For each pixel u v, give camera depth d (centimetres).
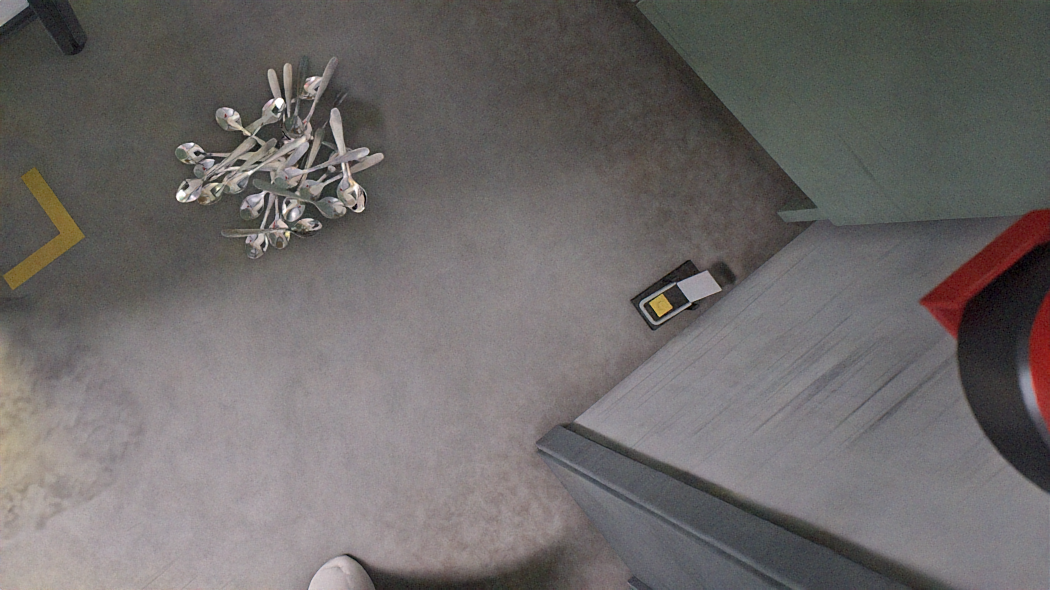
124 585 91.3
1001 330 40.0
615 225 98.4
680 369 88.3
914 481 55.1
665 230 98.3
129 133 100.7
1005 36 60.9
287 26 103.1
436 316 96.5
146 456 93.8
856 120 77.1
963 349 41.5
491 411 94.6
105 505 92.8
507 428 94.2
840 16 71.3
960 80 66.0
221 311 96.8
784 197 98.9
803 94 80.5
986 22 61.4
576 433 89.1
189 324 96.5
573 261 97.6
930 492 53.5
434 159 99.9
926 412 59.8
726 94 89.9
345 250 98.0
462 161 99.9
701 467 70.9
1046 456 38.5
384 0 103.6
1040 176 65.7
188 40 102.8
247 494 93.0
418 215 98.7
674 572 74.8
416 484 93.1
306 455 93.8
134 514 92.7
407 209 98.9
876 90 73.1
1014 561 46.0
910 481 55.3
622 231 98.3
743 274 97.3
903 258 79.3
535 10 103.3
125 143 100.4
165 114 101.1
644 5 92.1
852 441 61.9
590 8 103.4
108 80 101.9
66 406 94.8
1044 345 38.1
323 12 103.4
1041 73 60.5
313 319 96.5
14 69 102.2
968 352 41.3
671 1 87.9
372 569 91.5
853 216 85.5
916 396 61.9
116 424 94.5
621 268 97.5
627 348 95.8
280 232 98.3
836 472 60.2
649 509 70.4
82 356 95.9
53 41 102.8
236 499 92.9
